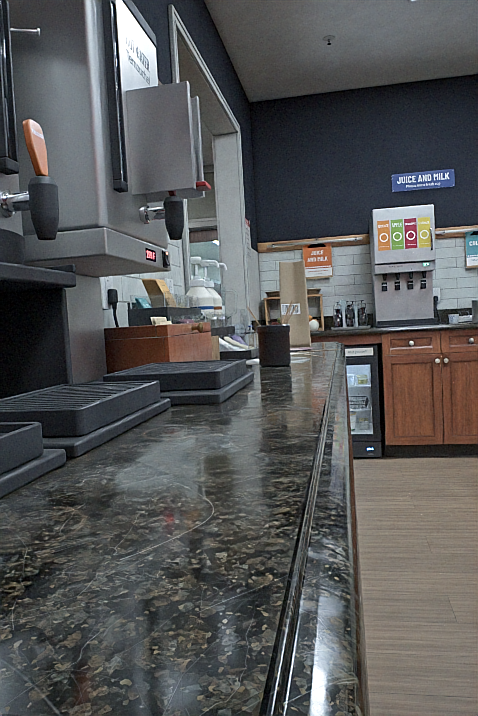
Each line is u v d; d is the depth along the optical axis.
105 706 0.141
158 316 1.436
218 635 0.171
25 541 0.259
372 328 3.684
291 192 4.327
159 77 2.083
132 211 0.763
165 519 0.279
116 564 0.228
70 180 0.676
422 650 1.603
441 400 3.641
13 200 0.536
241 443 0.443
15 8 0.672
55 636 0.175
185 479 0.349
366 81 4.047
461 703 1.368
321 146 4.255
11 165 0.540
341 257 4.286
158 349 0.961
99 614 0.188
